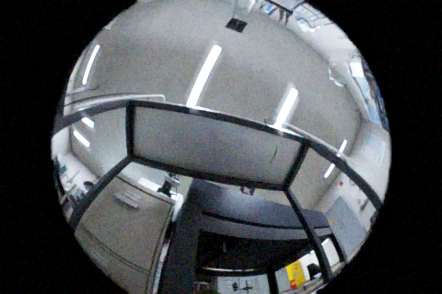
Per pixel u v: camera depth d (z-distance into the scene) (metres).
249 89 1.942
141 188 0.484
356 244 0.699
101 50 1.224
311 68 1.690
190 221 0.382
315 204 3.184
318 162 2.527
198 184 0.593
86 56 1.036
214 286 1.391
